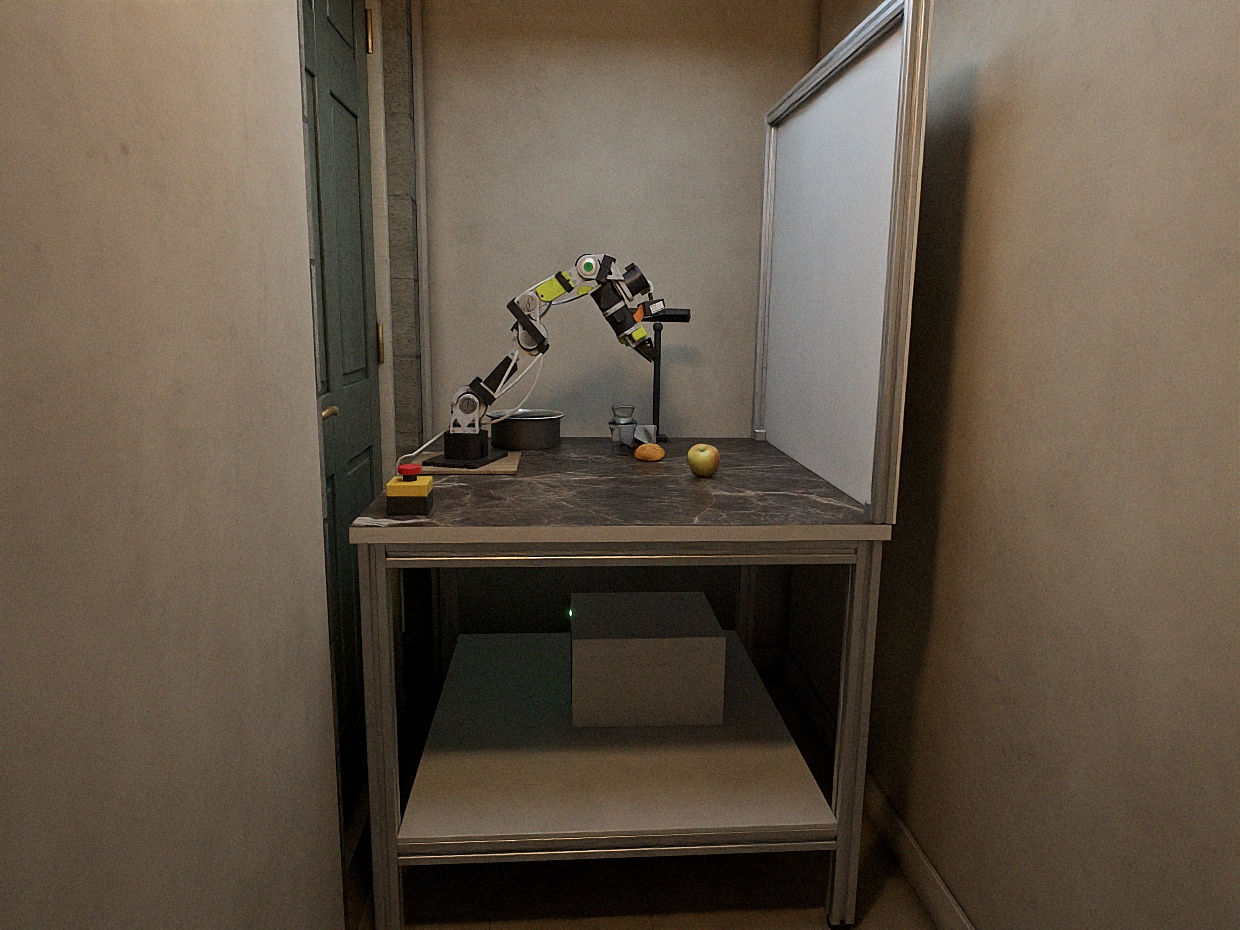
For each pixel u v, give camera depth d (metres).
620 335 1.849
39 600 0.580
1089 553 1.153
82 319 0.633
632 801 1.587
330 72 1.718
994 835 1.402
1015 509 1.339
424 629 2.374
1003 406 1.375
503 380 1.826
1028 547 1.302
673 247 2.419
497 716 1.907
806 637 2.459
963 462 1.511
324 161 1.673
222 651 0.901
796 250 2.003
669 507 1.518
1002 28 1.376
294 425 1.150
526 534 1.376
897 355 1.373
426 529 1.361
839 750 1.535
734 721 1.902
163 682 0.764
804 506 1.542
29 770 0.568
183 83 0.804
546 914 1.610
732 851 1.525
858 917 1.615
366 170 2.045
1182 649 0.980
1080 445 1.173
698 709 1.875
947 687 1.572
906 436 1.757
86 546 0.639
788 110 2.033
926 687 1.661
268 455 1.046
